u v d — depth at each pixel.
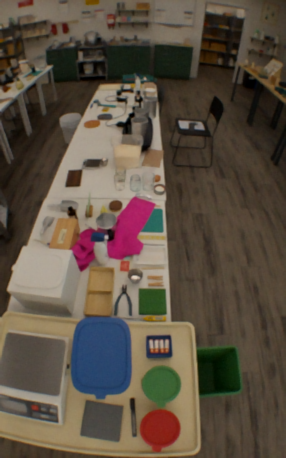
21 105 3.003
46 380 0.631
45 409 0.587
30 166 2.873
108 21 4.472
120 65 4.907
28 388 0.607
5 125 3.705
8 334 0.714
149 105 2.048
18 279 0.862
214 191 2.628
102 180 1.557
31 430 0.575
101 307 1.008
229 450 1.093
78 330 0.629
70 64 4.832
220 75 6.019
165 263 1.150
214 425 1.213
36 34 4.599
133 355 0.772
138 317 0.991
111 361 0.582
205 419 1.243
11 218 2.299
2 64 4.752
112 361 0.582
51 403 0.595
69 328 0.824
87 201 1.429
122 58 4.773
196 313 1.739
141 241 1.250
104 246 1.066
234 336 1.616
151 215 1.366
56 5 4.082
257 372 1.431
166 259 1.165
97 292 1.050
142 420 0.573
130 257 1.185
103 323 0.650
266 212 2.448
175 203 2.484
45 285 0.850
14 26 4.122
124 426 0.613
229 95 4.832
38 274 0.882
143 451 0.559
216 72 6.228
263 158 3.149
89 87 4.851
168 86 4.957
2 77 3.094
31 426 0.584
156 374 0.669
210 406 1.298
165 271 1.140
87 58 4.711
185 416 0.636
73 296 1.003
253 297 1.819
